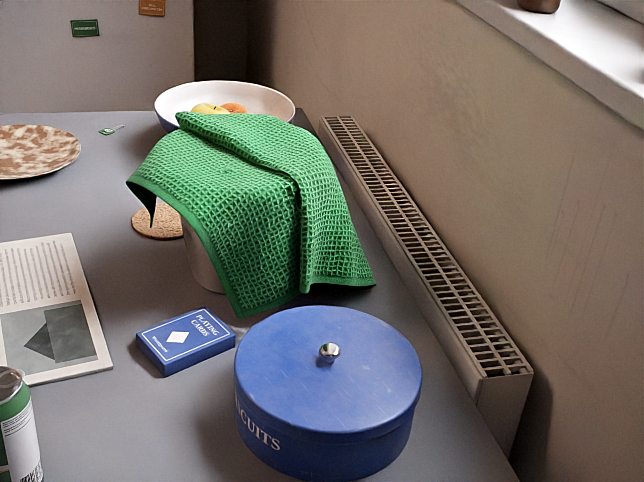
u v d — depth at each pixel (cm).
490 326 97.1
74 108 216.2
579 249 84.6
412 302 97.7
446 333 96.5
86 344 84.9
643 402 75.8
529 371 89.7
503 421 93.0
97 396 79.0
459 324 96.2
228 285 88.2
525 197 95.2
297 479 71.9
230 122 95.3
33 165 120.0
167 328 86.4
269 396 70.9
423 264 107.5
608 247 79.6
